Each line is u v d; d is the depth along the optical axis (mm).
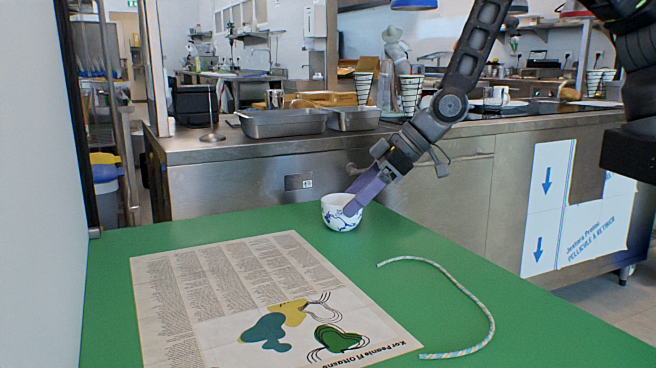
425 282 684
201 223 931
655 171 784
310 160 1298
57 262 447
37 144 420
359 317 591
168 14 9683
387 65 1686
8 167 296
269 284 678
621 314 2056
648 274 2435
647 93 826
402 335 552
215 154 1172
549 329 565
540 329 565
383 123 1585
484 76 5442
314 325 574
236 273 713
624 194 2038
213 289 664
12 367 247
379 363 502
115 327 571
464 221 1630
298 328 567
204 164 1165
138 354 518
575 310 607
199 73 7189
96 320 586
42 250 377
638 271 2470
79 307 575
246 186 1230
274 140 1259
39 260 359
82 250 706
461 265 740
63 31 775
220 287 669
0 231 258
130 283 683
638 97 840
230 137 1309
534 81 4569
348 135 1339
